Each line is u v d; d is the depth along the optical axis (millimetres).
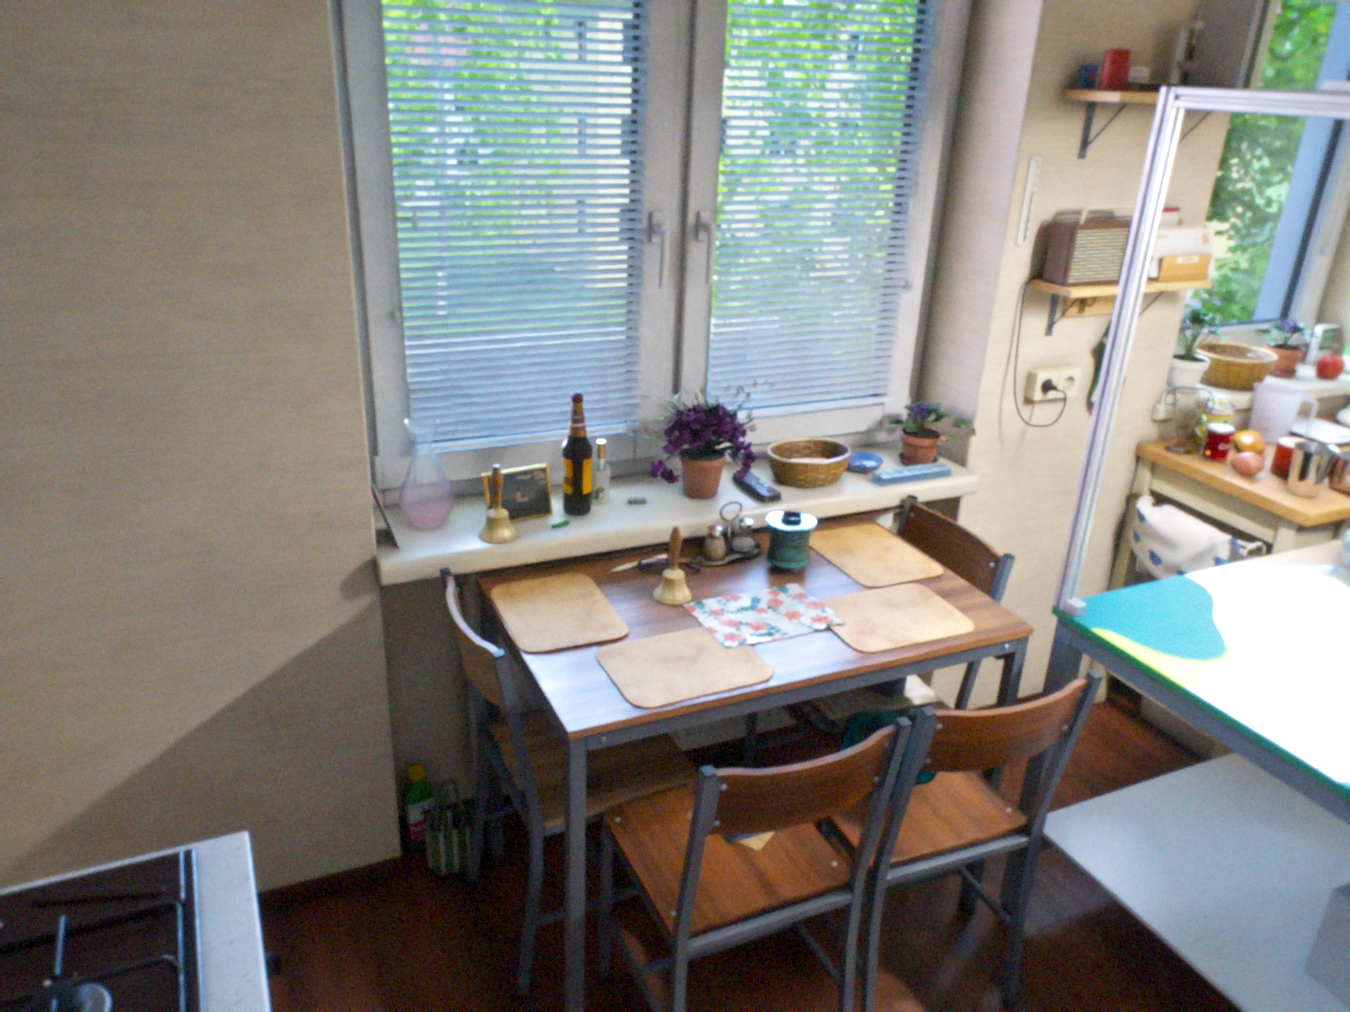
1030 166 2446
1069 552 2097
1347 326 3352
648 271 2388
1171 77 2459
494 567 2215
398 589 2355
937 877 2292
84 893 1226
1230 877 2247
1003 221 2494
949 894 2493
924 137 2551
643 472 2614
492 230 2185
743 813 1631
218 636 2080
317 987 2183
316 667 2191
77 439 1840
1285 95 1575
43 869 2116
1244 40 2379
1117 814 2420
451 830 2530
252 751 2205
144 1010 1097
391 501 2371
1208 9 2449
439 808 2484
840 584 2290
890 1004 2198
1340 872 2276
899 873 1961
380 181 2082
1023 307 2605
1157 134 1781
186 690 2095
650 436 2555
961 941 2362
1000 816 2097
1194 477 2807
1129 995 2246
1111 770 2959
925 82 2453
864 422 2809
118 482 1894
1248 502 2701
